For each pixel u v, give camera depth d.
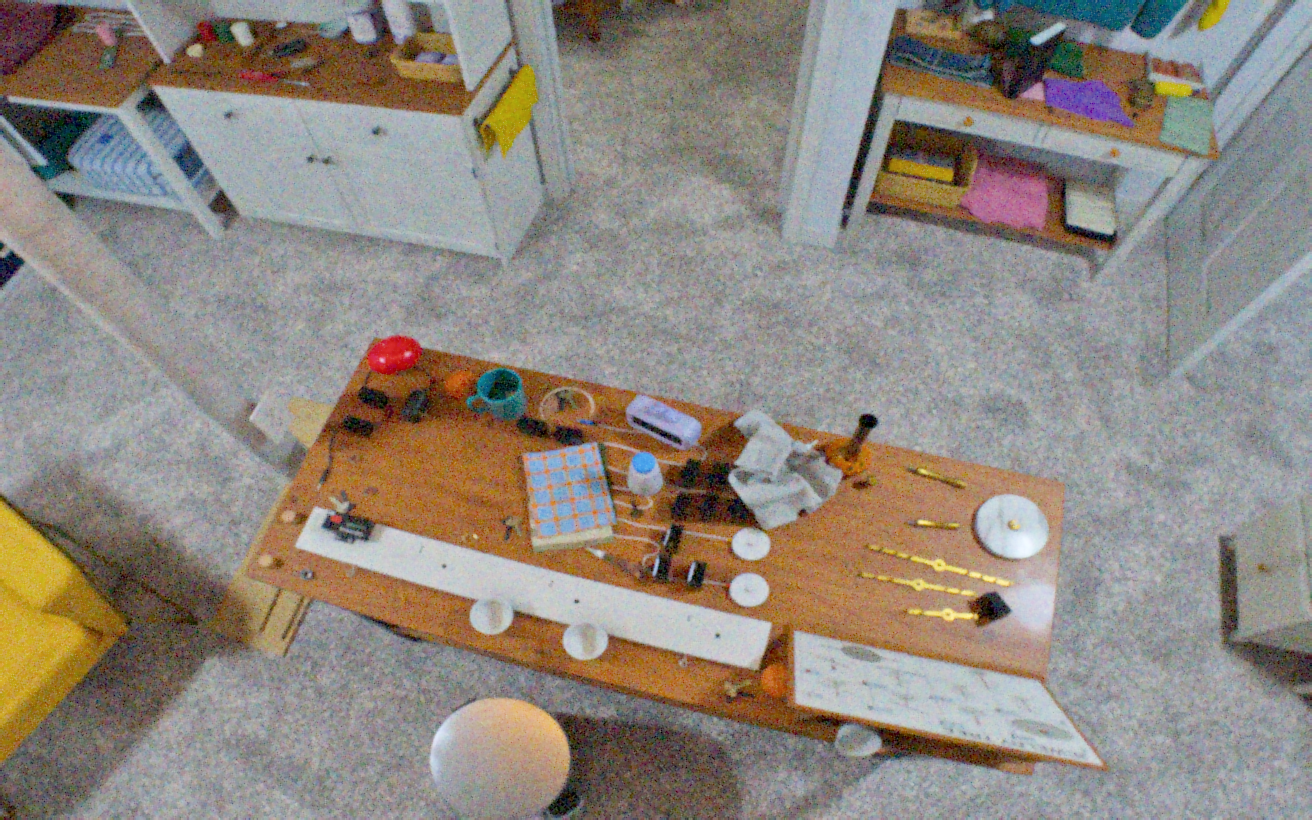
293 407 2.500
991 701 1.115
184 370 1.203
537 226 2.912
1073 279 2.737
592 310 2.706
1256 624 1.900
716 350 2.610
